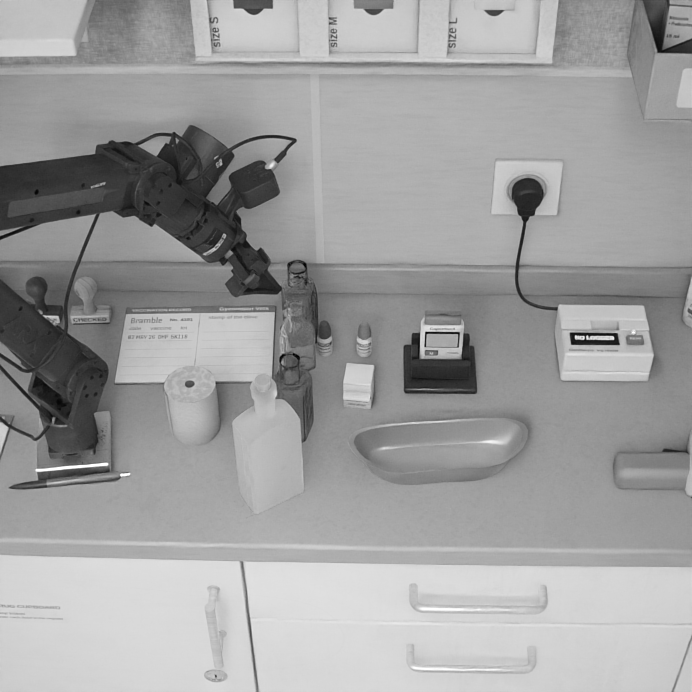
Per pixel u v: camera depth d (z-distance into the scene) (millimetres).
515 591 1480
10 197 1208
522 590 1478
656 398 1562
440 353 1561
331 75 1480
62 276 1698
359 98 1501
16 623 1564
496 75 1472
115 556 1436
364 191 1599
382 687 1644
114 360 1622
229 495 1464
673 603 1490
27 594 1517
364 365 1548
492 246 1656
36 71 1483
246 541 1417
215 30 1368
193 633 1564
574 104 1497
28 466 1498
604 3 1406
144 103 1515
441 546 1409
